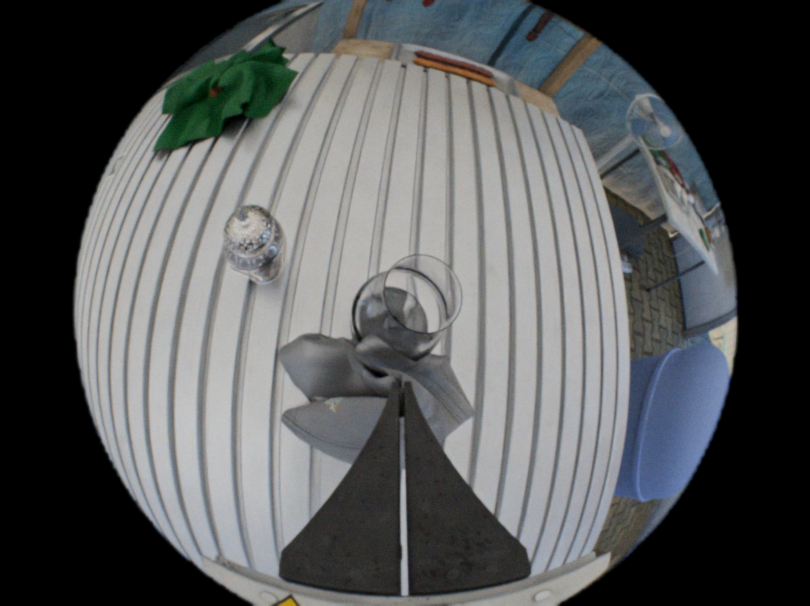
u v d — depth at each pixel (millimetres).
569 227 375
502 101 414
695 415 360
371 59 373
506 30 817
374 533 78
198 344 237
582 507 290
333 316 275
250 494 217
